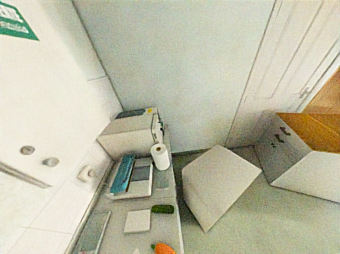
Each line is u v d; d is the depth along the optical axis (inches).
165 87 46.31
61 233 18.79
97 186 28.66
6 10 9.39
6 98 8.64
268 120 61.31
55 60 13.12
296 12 33.12
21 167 8.91
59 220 18.78
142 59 39.26
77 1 29.73
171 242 18.98
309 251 34.84
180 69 41.96
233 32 35.41
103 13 31.41
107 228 22.21
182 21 33.20
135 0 30.05
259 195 49.88
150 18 32.48
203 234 42.11
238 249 37.57
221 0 30.72
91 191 26.48
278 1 30.97
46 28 12.60
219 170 29.78
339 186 38.84
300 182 44.53
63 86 13.66
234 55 39.66
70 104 14.28
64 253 18.73
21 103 9.49
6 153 8.23
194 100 50.91
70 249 19.55
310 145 35.54
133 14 31.79
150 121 31.59
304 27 35.51
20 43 10.02
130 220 22.17
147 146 32.45
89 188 26.02
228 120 59.78
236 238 39.81
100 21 32.45
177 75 43.35
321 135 38.21
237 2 31.11
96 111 19.25
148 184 26.21
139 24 33.23
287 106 55.45
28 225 14.97
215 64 41.34
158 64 40.53
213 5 31.29
